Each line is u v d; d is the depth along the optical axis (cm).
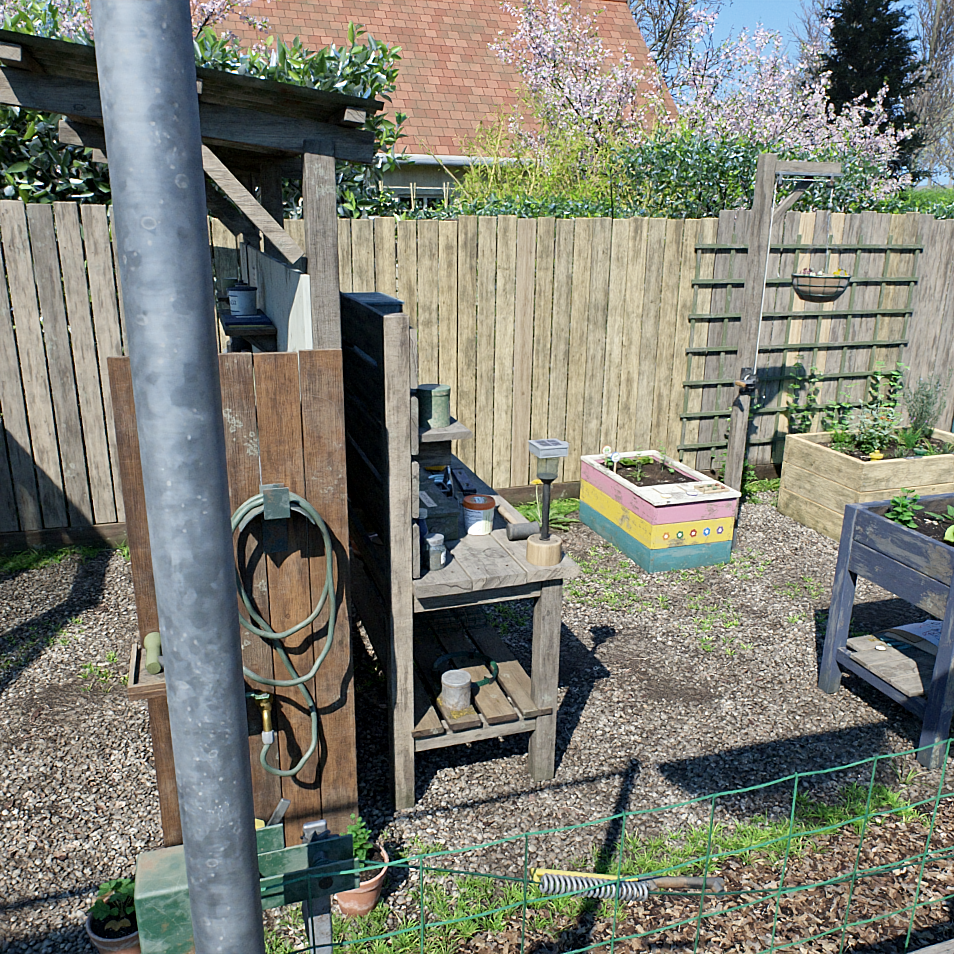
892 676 314.9
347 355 328.7
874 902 240.4
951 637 284.7
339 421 210.8
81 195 479.9
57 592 427.8
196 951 58.9
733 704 337.1
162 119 42.3
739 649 381.6
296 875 72.1
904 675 315.9
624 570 464.6
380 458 283.5
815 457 521.9
